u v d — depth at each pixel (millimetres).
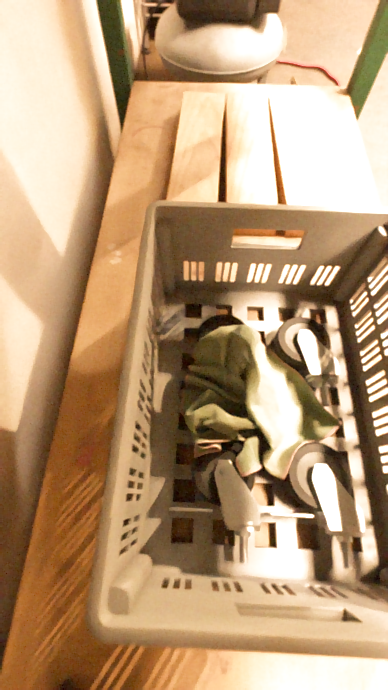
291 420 400
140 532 357
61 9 578
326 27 1317
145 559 328
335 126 703
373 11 1378
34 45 495
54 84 564
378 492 377
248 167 588
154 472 389
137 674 320
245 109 666
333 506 340
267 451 365
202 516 369
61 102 593
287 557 352
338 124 707
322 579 343
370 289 414
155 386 433
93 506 384
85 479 397
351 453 399
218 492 347
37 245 528
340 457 366
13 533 492
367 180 629
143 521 366
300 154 604
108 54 701
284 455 379
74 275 687
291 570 347
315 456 370
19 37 455
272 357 448
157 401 427
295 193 559
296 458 368
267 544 368
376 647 198
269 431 366
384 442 370
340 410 422
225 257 435
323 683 317
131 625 204
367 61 691
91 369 460
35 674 320
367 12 1374
